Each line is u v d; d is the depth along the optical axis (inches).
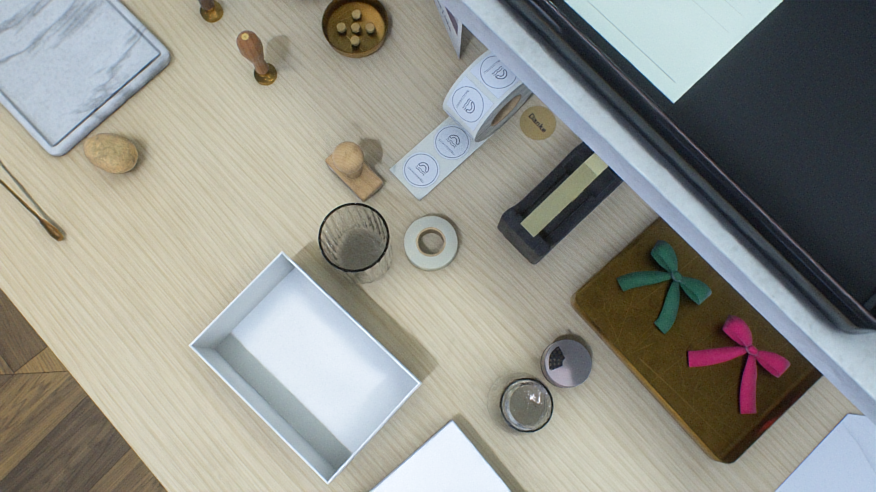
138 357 28.39
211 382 28.20
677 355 28.35
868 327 12.71
